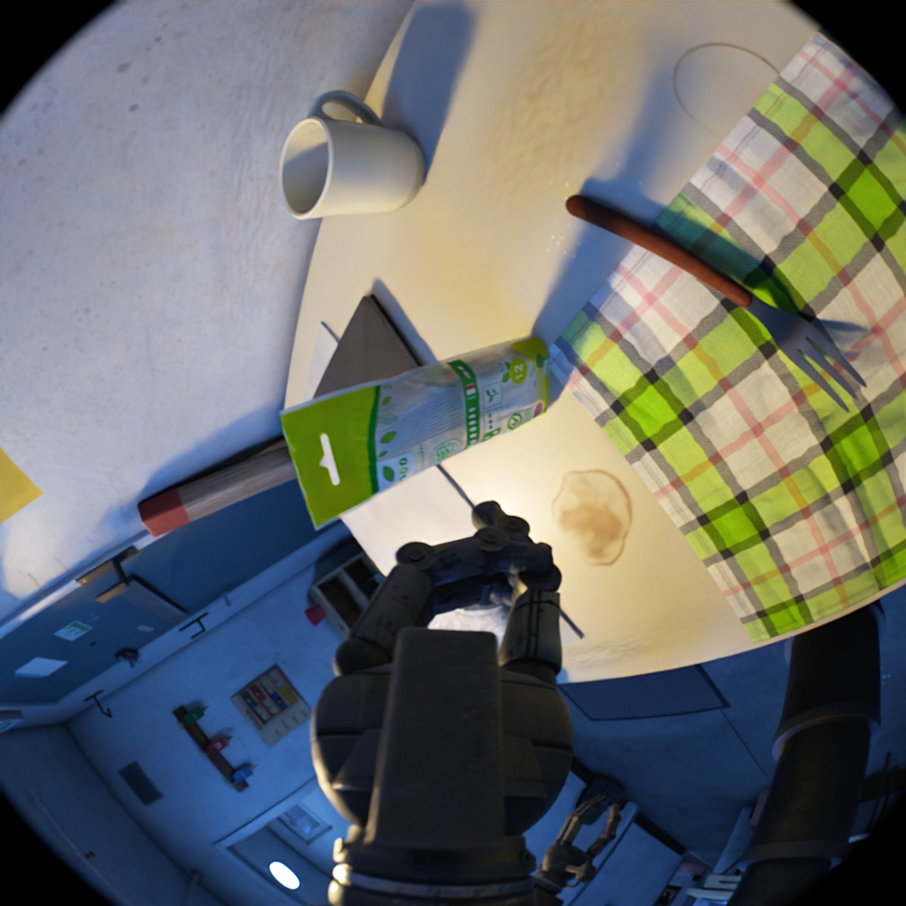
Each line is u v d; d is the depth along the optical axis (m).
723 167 0.123
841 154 0.067
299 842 2.193
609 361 0.226
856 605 0.142
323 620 1.957
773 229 0.122
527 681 0.069
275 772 1.349
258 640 1.726
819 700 0.177
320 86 0.208
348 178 0.201
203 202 0.240
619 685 1.418
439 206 0.255
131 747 1.017
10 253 0.108
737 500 0.198
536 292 0.240
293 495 1.029
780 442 0.166
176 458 0.505
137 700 1.194
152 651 1.155
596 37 0.115
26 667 0.406
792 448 0.161
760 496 0.186
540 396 0.253
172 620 1.018
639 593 0.283
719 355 0.176
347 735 0.055
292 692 1.637
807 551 0.168
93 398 0.294
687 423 0.206
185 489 0.550
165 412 0.415
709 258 0.155
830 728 0.145
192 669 1.459
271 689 1.606
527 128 0.181
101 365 0.277
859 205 0.075
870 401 0.114
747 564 0.205
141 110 0.120
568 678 0.402
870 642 0.179
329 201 0.210
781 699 0.839
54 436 0.269
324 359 0.450
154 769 1.017
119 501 0.450
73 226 0.150
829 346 0.119
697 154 0.129
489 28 0.145
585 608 0.334
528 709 0.061
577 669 0.383
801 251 0.116
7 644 0.314
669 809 1.583
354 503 0.195
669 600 0.264
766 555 0.192
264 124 0.212
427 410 0.203
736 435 0.186
